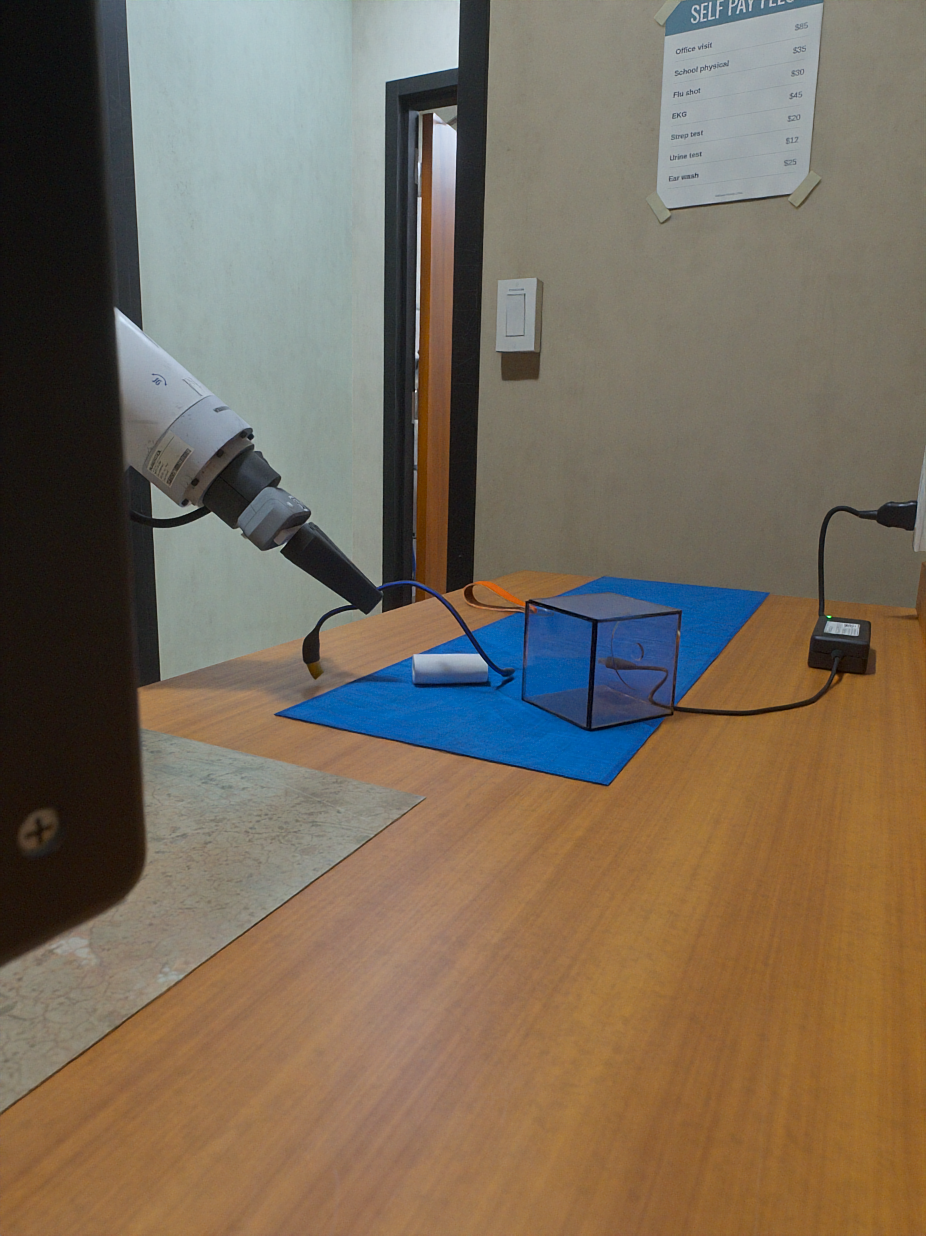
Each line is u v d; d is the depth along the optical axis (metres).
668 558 1.330
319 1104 0.230
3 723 0.099
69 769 0.107
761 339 1.212
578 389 1.349
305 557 0.593
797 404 1.206
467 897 0.338
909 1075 0.247
